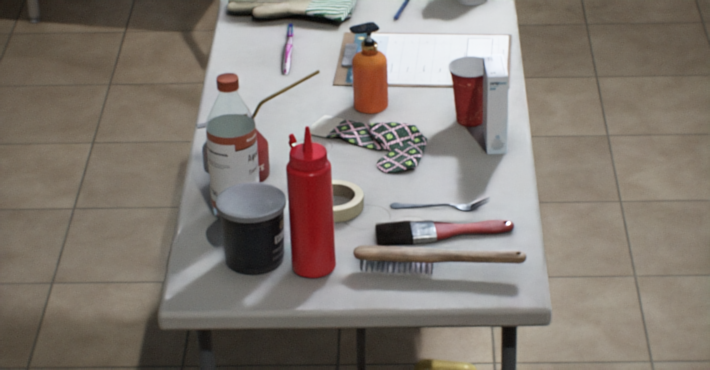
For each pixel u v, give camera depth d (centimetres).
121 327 416.5
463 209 312.3
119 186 469.9
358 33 335.0
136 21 552.4
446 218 310.4
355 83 340.5
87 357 407.1
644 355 401.9
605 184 463.9
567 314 415.9
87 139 491.4
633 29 538.3
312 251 293.1
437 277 295.3
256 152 307.5
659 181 464.4
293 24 375.8
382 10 380.3
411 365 401.2
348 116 341.9
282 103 347.0
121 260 440.3
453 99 346.4
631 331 409.6
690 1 553.3
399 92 349.4
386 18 377.0
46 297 427.7
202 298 292.1
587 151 478.3
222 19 378.8
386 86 341.3
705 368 397.2
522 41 533.7
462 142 332.4
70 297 427.5
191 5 560.9
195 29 546.6
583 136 485.1
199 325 289.6
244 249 294.5
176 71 523.7
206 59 529.6
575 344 406.0
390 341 409.0
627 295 421.7
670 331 409.2
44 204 463.4
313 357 404.7
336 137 335.2
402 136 331.9
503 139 327.1
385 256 294.8
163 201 463.0
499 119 325.0
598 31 537.8
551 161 474.5
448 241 304.3
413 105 344.8
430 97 347.3
